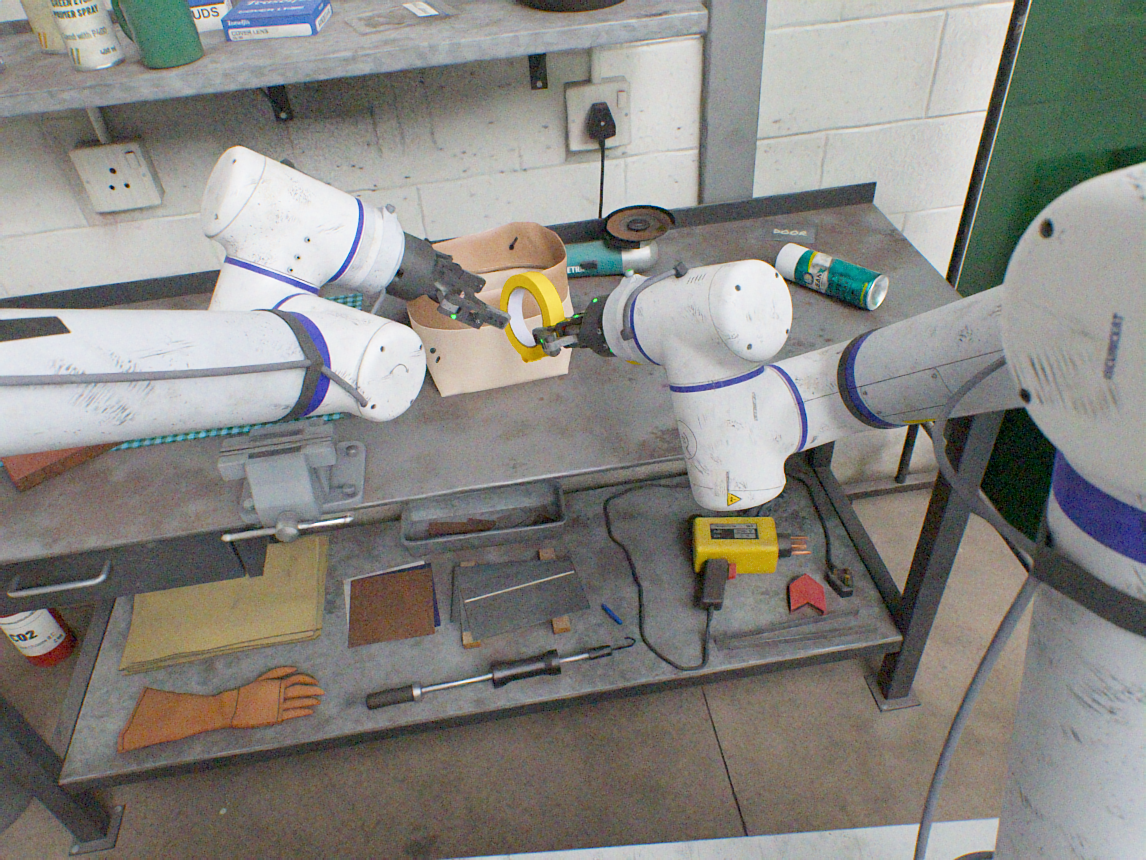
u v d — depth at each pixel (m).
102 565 1.257
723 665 1.683
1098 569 0.401
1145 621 0.388
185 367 0.641
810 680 1.897
